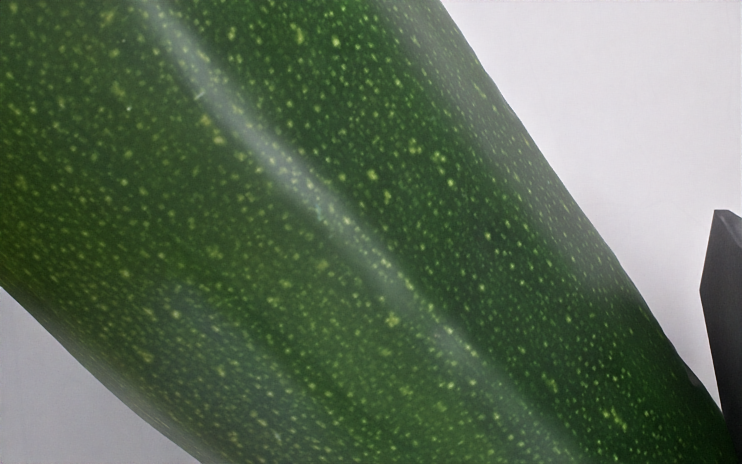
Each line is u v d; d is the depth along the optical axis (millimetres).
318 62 96
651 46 146
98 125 91
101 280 97
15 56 88
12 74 89
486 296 102
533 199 108
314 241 96
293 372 99
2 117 90
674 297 149
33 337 136
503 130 109
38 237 96
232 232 94
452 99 104
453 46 108
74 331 102
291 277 96
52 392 137
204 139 92
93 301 98
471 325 101
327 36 96
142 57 90
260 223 95
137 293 97
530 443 104
